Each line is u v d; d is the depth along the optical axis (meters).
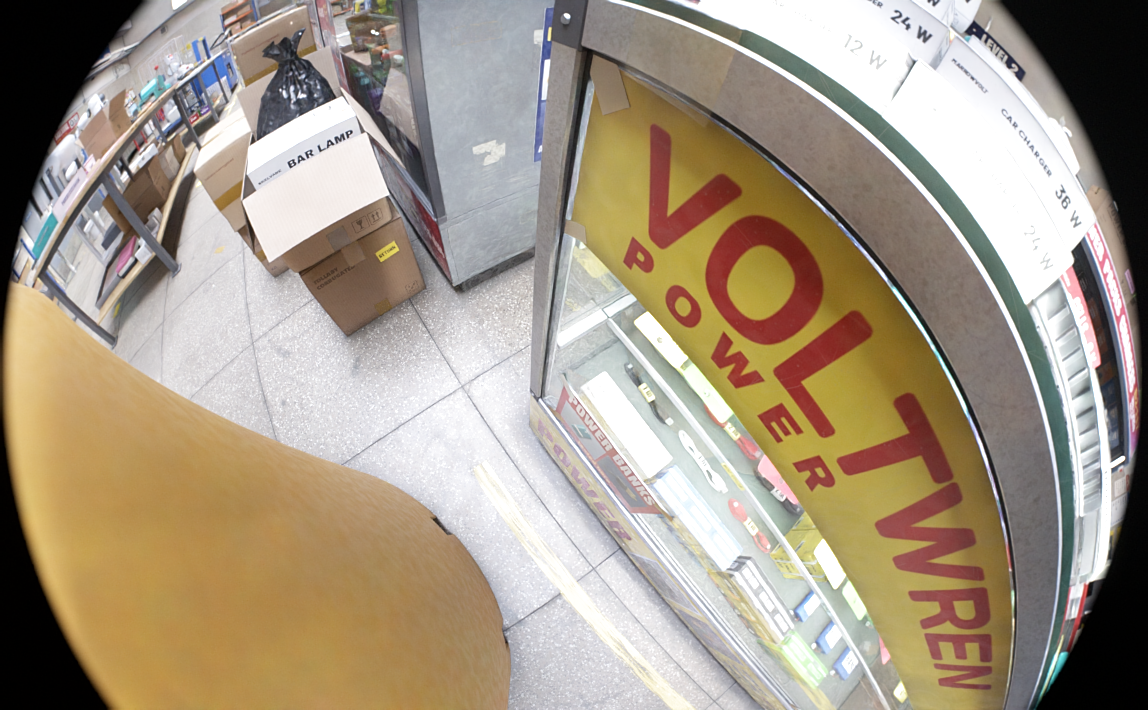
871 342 0.101
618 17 0.093
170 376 0.774
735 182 0.117
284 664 0.103
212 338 0.870
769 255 0.125
